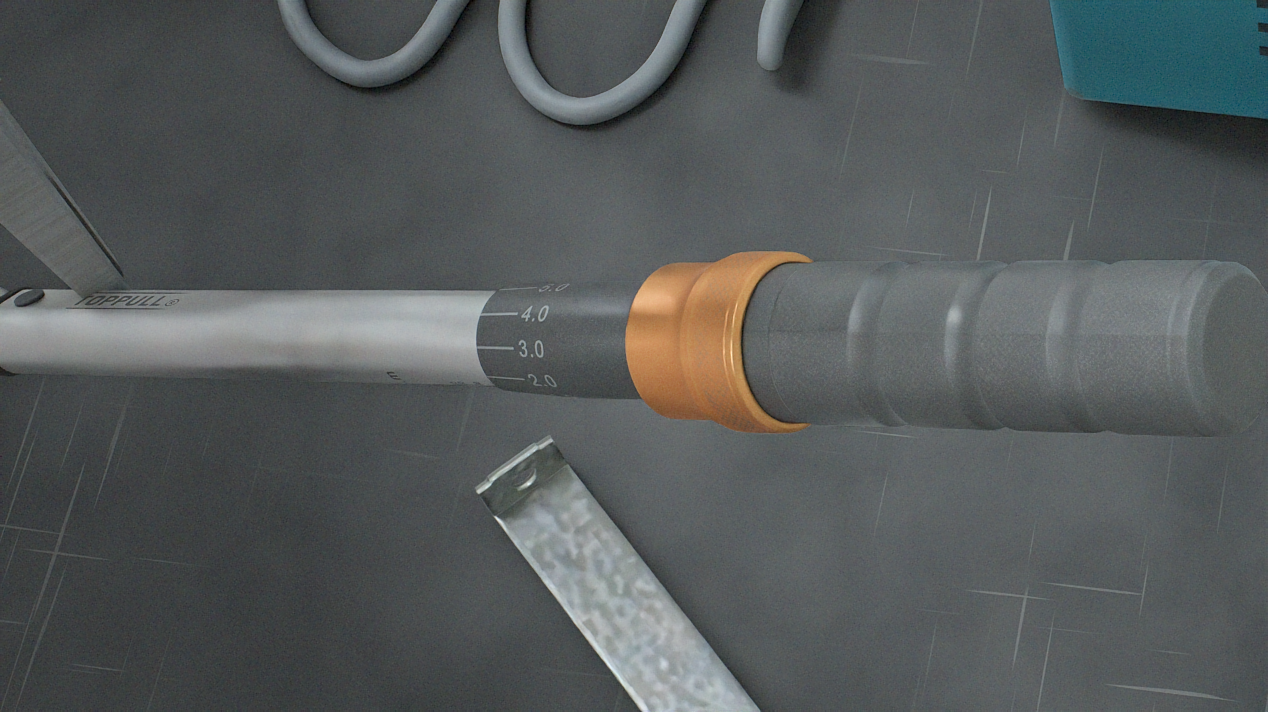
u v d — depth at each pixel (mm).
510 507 873
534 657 856
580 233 913
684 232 911
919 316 466
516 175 923
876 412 476
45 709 858
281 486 883
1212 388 443
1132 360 445
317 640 862
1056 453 874
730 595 861
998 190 911
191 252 918
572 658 855
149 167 932
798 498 872
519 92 935
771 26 917
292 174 928
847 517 869
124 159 933
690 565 865
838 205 912
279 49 947
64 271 568
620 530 871
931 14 939
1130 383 446
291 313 542
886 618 855
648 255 909
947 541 864
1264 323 456
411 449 886
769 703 846
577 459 881
